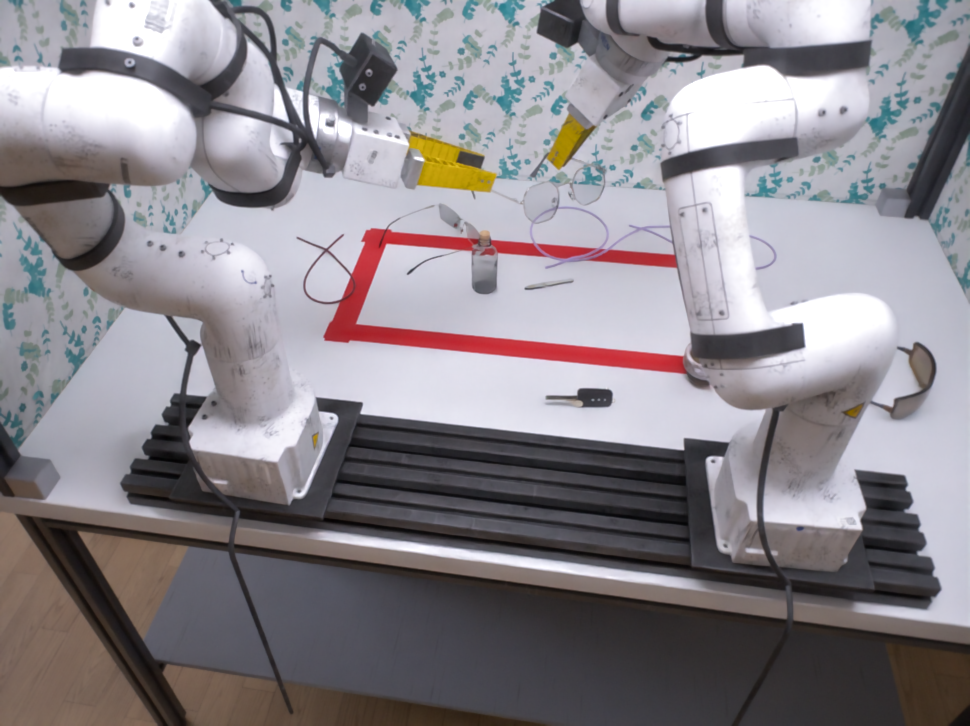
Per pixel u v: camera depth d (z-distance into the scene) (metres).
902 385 1.047
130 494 0.910
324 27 1.317
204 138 0.667
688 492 0.864
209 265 0.716
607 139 1.372
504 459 0.922
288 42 1.345
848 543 0.753
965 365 1.073
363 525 0.874
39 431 1.007
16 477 0.906
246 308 0.733
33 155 0.561
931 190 1.303
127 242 0.728
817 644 1.311
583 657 1.300
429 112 1.391
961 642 0.815
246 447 0.822
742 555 0.785
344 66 0.804
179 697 1.493
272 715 1.466
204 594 1.395
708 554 0.806
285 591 1.397
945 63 1.198
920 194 1.306
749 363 0.618
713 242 0.609
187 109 0.576
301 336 1.137
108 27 0.541
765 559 0.780
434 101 1.376
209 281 0.716
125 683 1.514
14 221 0.938
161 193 1.264
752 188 1.390
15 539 1.761
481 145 1.419
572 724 1.220
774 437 0.747
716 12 0.669
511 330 1.140
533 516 0.851
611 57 0.844
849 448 0.968
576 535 0.832
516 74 1.319
